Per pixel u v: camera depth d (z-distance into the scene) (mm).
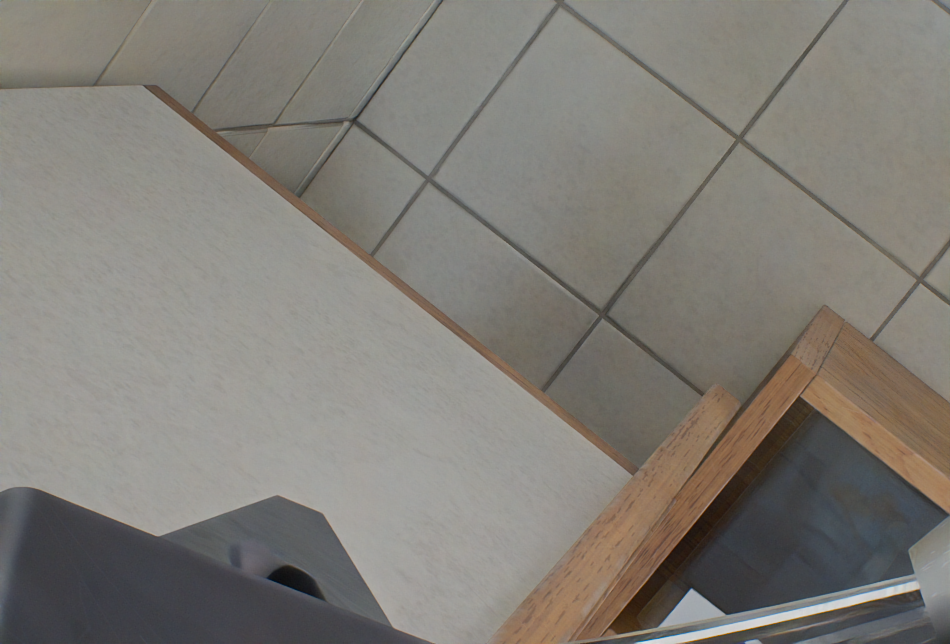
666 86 1359
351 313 879
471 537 740
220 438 670
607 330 1388
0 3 794
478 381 913
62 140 828
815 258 1348
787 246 1351
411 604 653
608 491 895
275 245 893
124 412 638
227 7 1029
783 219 1350
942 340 1333
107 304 707
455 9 1387
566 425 942
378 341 869
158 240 799
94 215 776
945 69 1312
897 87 1321
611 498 889
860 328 1346
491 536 754
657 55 1358
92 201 788
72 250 729
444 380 882
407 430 795
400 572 670
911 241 1331
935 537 153
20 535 101
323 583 138
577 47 1369
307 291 866
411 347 892
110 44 927
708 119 1354
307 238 934
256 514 147
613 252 1380
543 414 934
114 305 710
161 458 626
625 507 744
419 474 762
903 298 1338
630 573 1142
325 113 1337
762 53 1340
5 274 670
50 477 567
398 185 1411
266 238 893
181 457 637
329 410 759
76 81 923
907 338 1339
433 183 1407
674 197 1366
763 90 1343
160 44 983
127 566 104
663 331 1379
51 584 100
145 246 783
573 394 1399
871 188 1333
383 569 663
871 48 1322
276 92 1208
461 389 886
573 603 624
